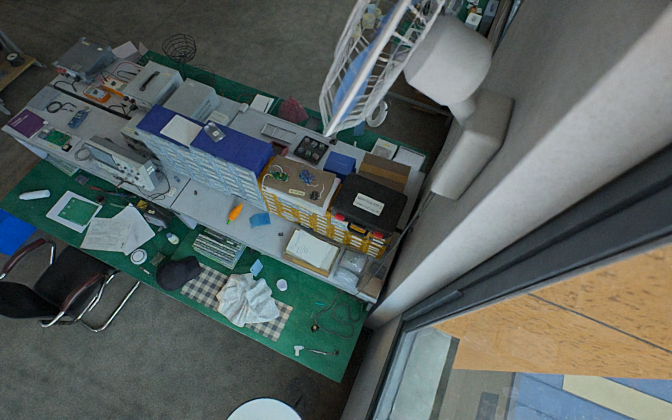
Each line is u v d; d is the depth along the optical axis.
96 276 2.223
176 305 2.735
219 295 1.953
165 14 4.252
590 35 0.414
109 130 2.082
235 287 1.964
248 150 1.536
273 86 3.752
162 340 2.620
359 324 1.919
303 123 2.537
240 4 4.349
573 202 0.503
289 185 1.480
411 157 2.413
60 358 2.558
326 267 1.691
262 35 4.104
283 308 1.952
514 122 0.597
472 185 0.726
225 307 1.929
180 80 2.150
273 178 1.494
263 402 0.936
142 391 2.470
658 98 0.331
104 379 2.501
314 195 1.458
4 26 4.129
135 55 3.764
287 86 3.753
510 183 0.527
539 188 0.509
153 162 1.878
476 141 0.619
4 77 3.585
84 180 2.300
